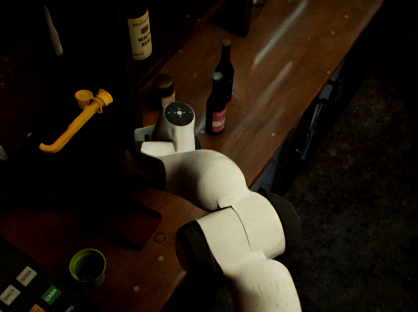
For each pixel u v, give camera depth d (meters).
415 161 2.622
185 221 1.402
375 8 1.857
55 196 1.336
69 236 1.382
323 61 1.718
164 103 1.575
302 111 1.604
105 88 1.348
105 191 1.456
